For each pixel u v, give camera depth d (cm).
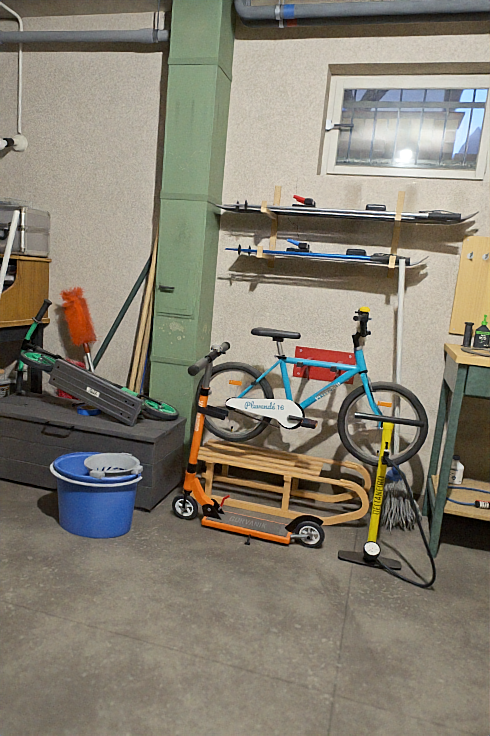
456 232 245.0
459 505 224.2
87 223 294.0
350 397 233.2
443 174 252.8
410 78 252.4
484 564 220.7
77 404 252.3
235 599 181.5
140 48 271.8
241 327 279.1
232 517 230.8
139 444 234.6
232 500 253.9
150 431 239.6
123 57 274.8
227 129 266.0
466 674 155.5
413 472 266.2
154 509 243.7
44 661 145.8
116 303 296.4
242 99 261.9
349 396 233.8
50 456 248.1
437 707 142.1
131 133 279.6
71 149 290.1
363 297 260.3
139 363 283.1
